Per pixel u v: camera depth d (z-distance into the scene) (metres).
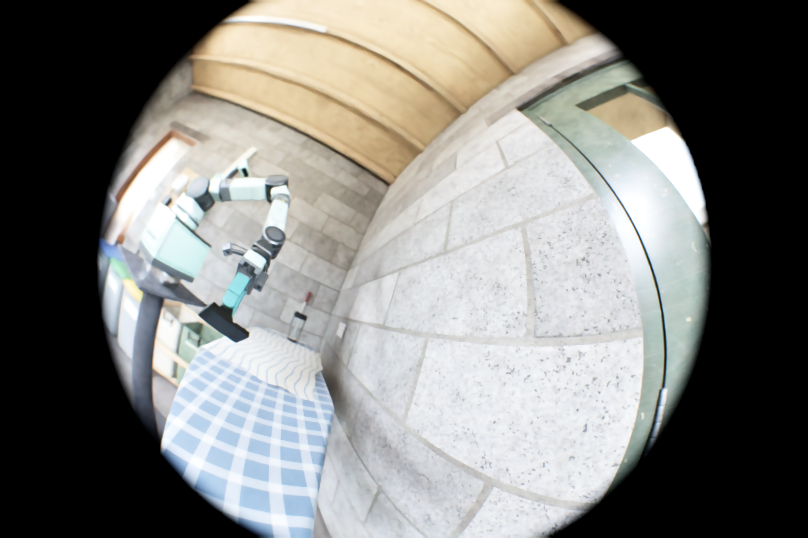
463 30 0.363
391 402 0.329
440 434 0.195
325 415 0.249
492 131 0.513
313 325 1.261
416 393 0.291
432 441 0.195
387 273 0.720
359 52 0.649
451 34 0.423
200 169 0.707
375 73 0.855
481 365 0.222
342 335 0.835
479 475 0.103
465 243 0.397
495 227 0.332
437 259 0.464
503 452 0.109
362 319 0.718
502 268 0.277
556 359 0.136
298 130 1.466
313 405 0.270
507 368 0.186
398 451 0.223
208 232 0.808
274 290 1.131
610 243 0.117
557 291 0.174
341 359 0.718
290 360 0.487
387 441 0.259
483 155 0.495
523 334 0.193
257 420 0.129
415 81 0.896
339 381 0.622
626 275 0.088
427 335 0.360
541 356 0.155
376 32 0.465
